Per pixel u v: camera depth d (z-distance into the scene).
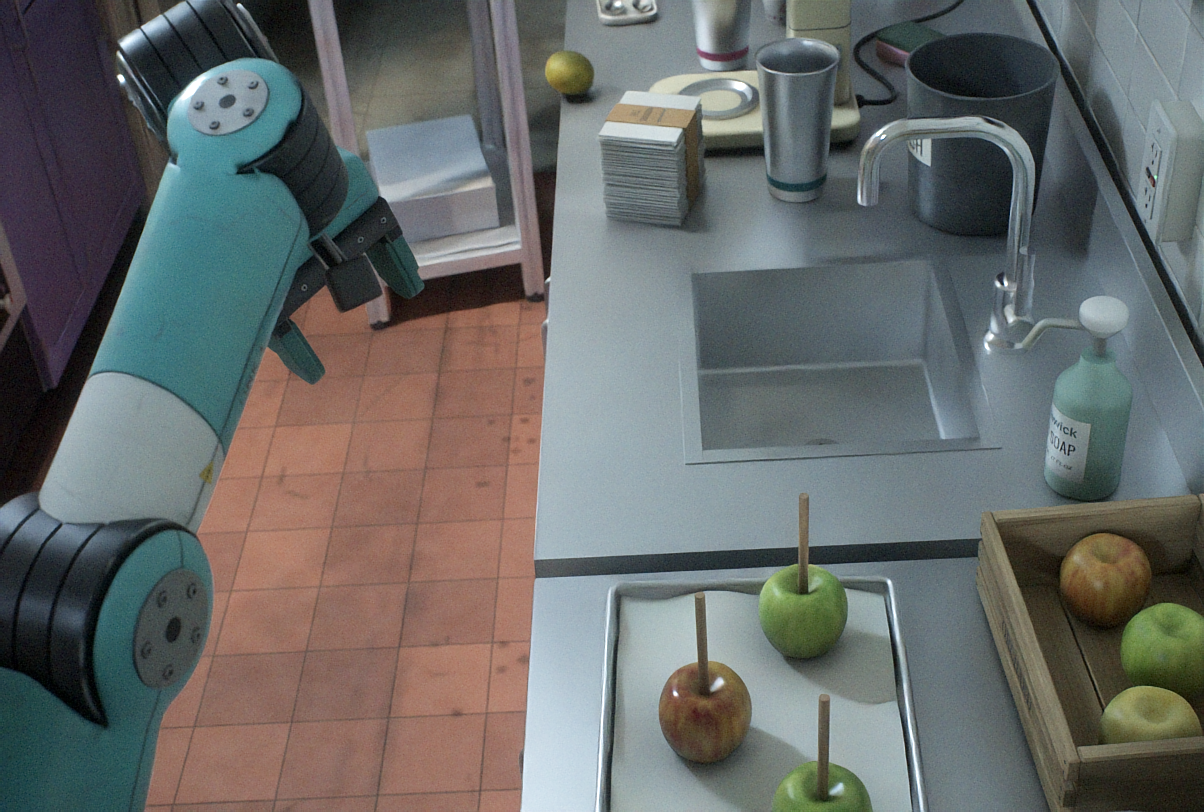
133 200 3.635
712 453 1.575
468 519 2.904
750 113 2.056
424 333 3.377
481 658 2.632
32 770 0.704
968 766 1.258
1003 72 1.892
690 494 1.531
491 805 2.395
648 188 1.901
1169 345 1.535
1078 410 1.436
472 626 2.691
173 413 0.744
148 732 0.735
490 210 3.374
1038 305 1.746
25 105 3.060
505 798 2.404
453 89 4.264
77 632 0.693
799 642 1.320
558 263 1.865
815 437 1.807
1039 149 1.822
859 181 1.577
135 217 3.812
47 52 3.185
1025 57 1.865
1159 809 1.187
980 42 1.881
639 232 1.909
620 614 1.397
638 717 1.311
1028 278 1.595
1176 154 1.505
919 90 1.793
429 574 2.796
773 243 1.874
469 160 3.430
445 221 3.365
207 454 0.756
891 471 1.542
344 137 3.129
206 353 0.755
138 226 3.791
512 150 3.222
